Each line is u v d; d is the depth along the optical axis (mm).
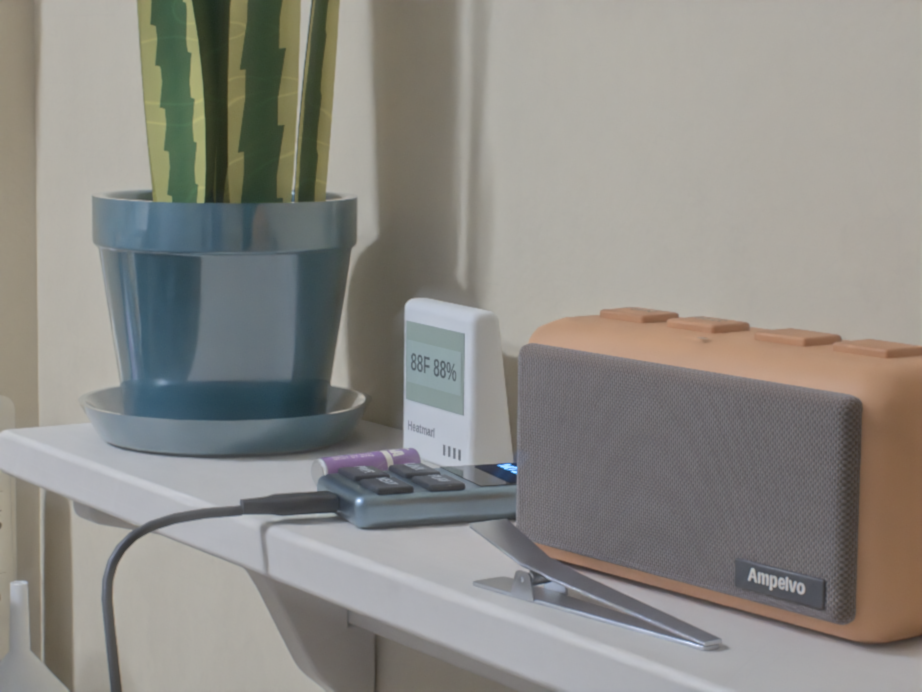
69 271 1233
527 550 664
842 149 731
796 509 607
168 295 879
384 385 971
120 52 1165
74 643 1256
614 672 602
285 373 893
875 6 715
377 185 966
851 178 728
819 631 624
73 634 1257
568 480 680
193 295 876
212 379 884
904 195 709
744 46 767
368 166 971
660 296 812
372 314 976
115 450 898
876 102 717
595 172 840
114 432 893
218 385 885
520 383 695
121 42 1164
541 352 687
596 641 612
